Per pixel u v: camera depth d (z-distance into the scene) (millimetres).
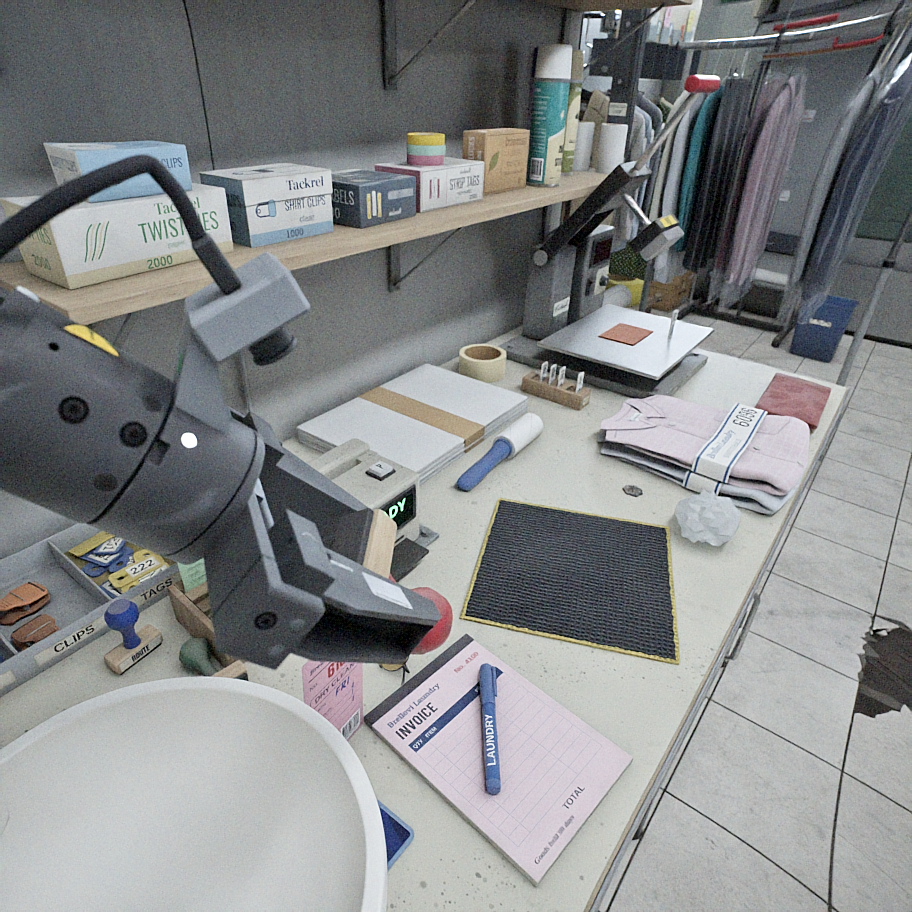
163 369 845
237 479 213
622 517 906
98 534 817
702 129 2376
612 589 773
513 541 847
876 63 3533
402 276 1169
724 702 1681
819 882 1325
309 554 198
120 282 601
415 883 487
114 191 594
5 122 623
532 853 501
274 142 858
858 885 1333
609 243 1459
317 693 513
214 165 802
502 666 663
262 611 177
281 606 179
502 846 505
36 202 155
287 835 382
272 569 185
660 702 638
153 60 702
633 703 636
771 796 1459
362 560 270
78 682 639
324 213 787
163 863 384
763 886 1305
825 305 3622
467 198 1004
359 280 1083
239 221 719
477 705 621
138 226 608
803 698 1695
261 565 186
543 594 763
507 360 1394
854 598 2033
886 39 3365
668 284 4416
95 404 183
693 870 1318
